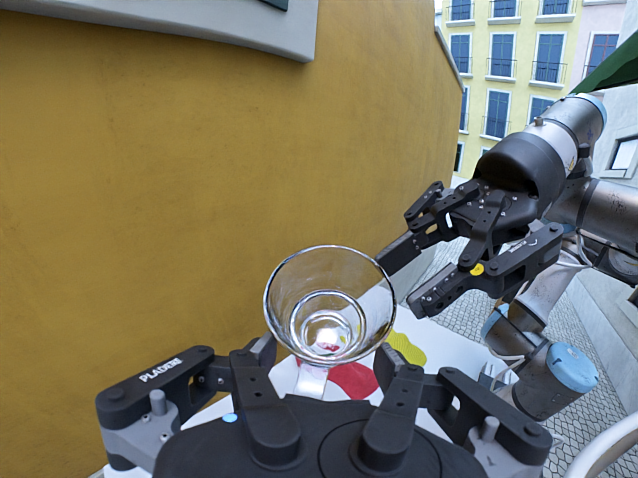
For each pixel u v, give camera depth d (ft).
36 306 0.548
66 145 0.535
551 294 0.786
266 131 1.433
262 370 0.223
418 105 3.210
